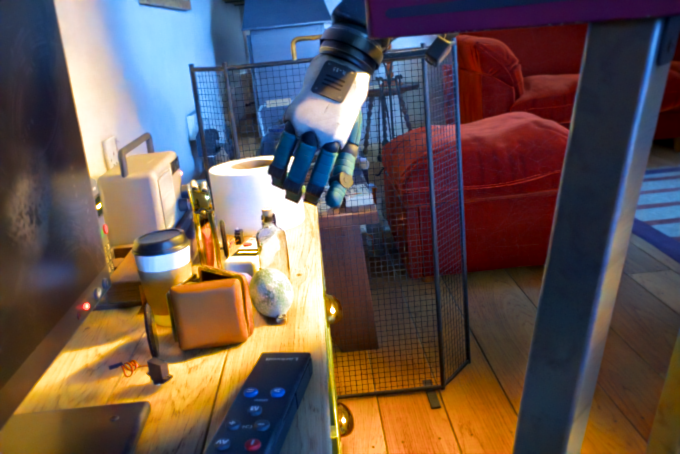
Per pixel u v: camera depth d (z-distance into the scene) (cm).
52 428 58.9
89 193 75.2
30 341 57.1
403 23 42.2
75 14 131.6
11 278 54.9
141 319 84.0
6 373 52.5
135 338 78.7
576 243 39.5
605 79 35.9
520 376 163.3
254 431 53.7
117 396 66.1
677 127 366.8
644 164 38.6
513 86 360.9
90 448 55.4
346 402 159.6
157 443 57.7
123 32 164.9
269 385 60.4
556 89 362.7
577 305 40.5
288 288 79.6
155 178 105.0
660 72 35.8
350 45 67.1
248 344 74.4
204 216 84.5
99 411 60.9
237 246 109.3
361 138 492.3
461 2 39.3
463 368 167.8
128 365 72.3
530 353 43.7
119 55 159.3
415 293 218.6
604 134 36.7
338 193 65.0
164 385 67.3
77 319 68.1
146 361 72.8
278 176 66.7
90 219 74.7
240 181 111.5
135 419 59.0
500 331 187.1
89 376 70.7
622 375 159.5
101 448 55.2
